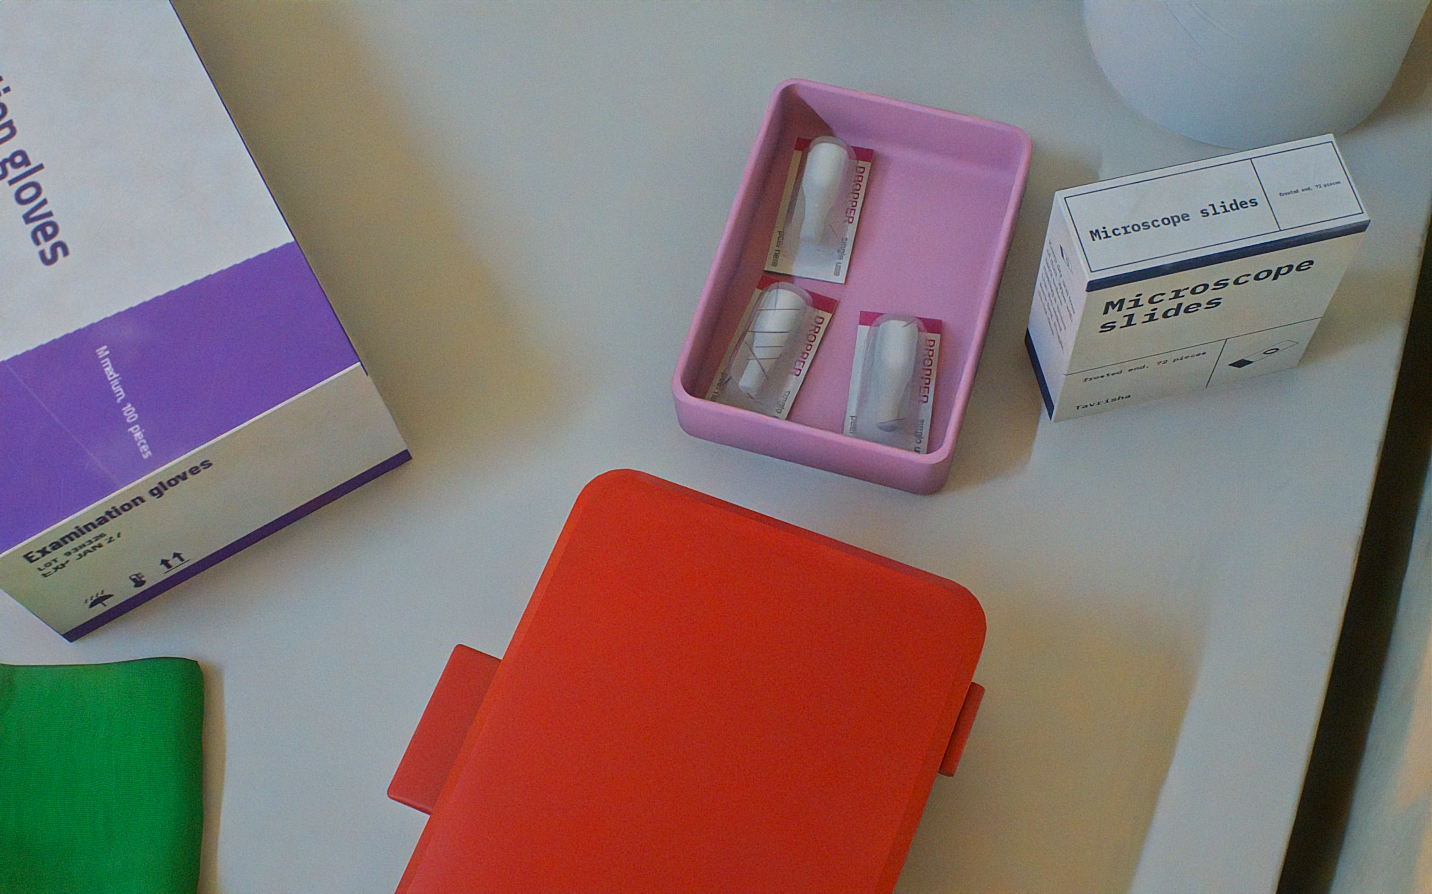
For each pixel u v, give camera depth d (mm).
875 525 532
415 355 567
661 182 587
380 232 587
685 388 536
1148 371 522
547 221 584
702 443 547
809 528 533
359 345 570
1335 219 465
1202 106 563
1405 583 536
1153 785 494
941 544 528
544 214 585
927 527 531
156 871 488
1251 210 468
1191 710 502
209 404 487
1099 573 521
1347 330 548
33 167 525
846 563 445
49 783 502
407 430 556
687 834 420
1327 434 534
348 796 509
